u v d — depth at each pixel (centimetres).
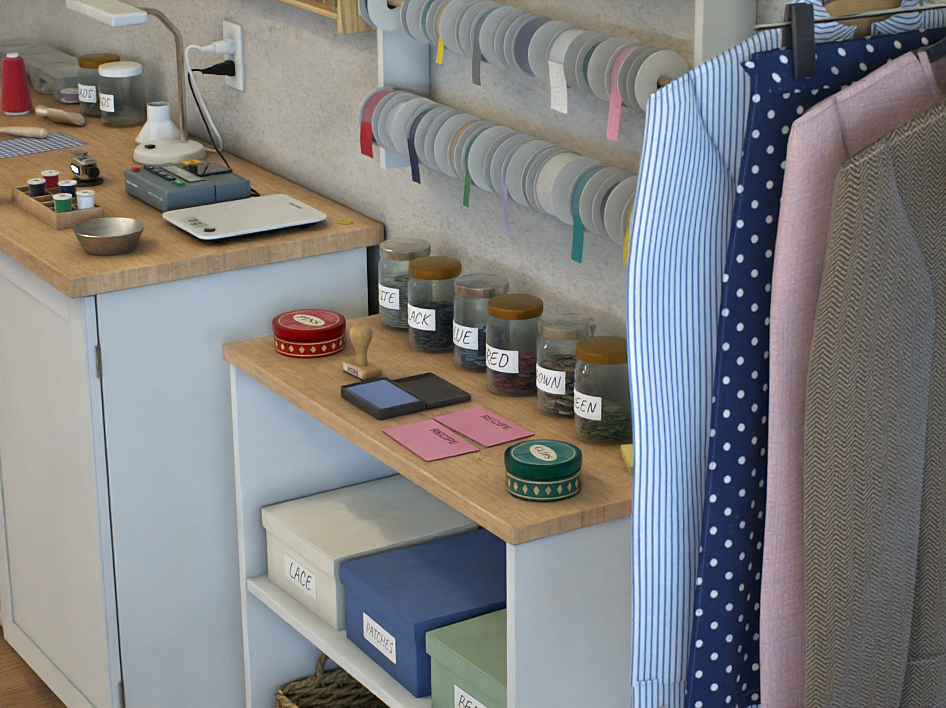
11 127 403.4
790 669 184.7
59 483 348.4
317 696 342.9
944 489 176.4
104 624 340.8
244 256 334.2
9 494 372.3
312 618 319.8
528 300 299.8
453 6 295.7
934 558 178.0
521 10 301.1
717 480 187.7
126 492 336.2
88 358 326.8
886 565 173.0
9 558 378.9
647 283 187.5
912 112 176.1
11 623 383.5
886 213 163.6
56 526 353.6
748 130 179.8
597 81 268.0
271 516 326.9
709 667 193.0
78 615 352.1
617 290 293.1
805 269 173.7
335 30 349.1
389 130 314.2
